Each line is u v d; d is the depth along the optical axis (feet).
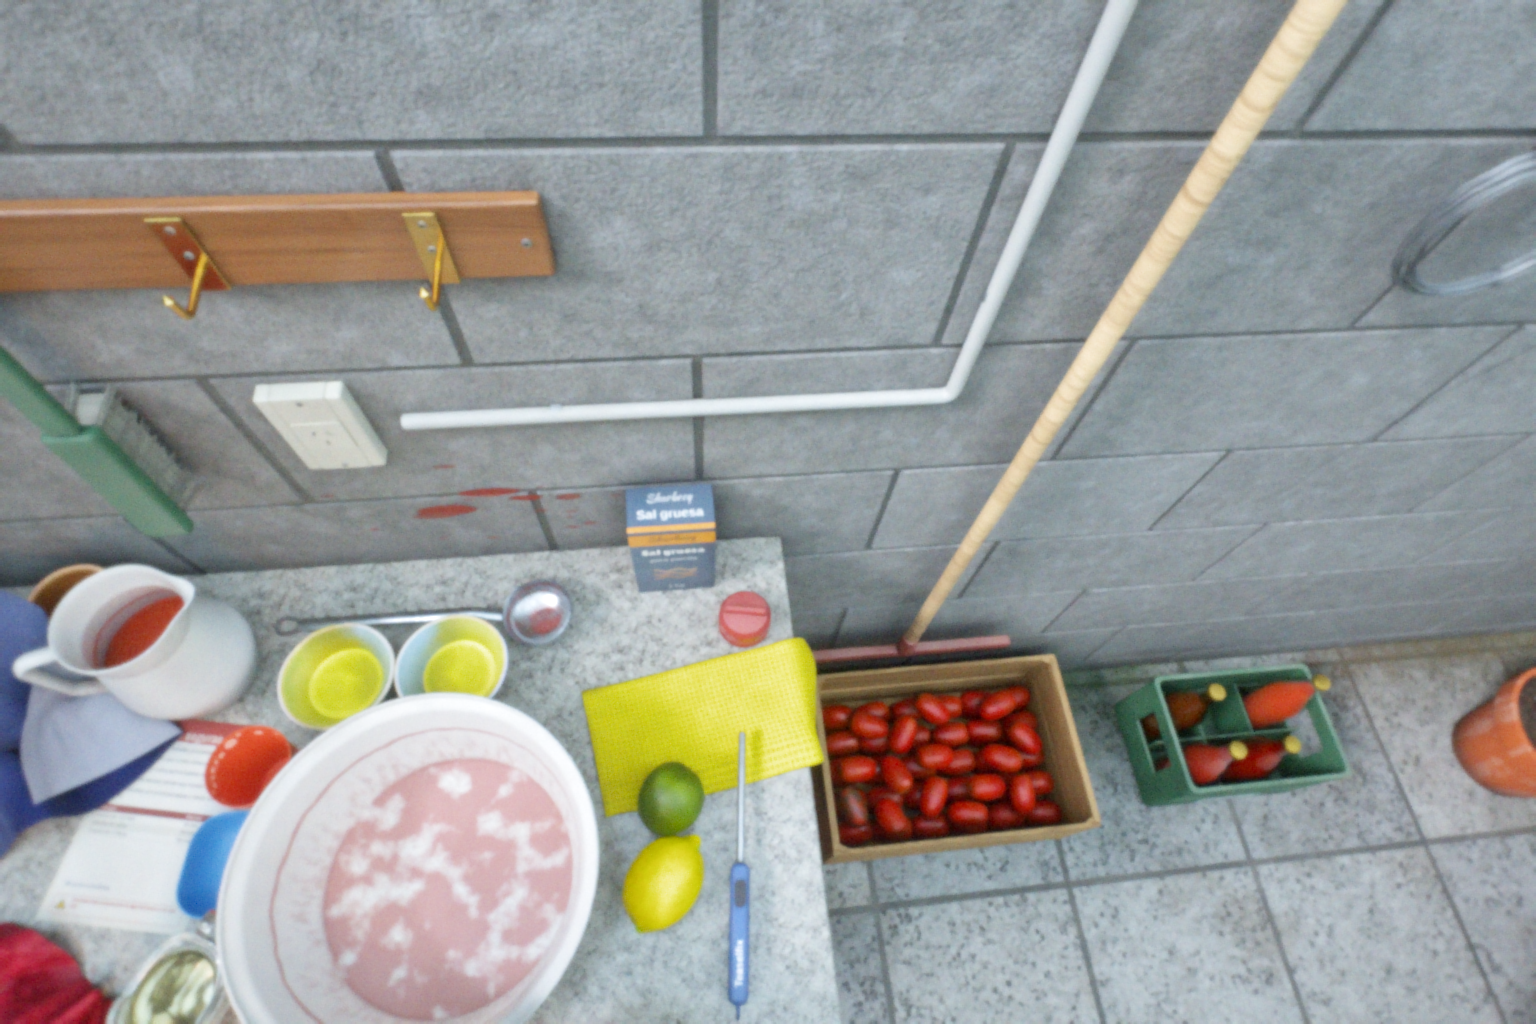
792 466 3.011
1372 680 6.237
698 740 3.068
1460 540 4.499
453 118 1.648
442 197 1.792
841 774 5.163
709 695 3.150
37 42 1.433
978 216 2.033
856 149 1.818
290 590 3.237
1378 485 3.728
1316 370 2.822
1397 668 6.298
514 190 1.813
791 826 2.957
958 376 2.564
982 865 5.414
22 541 2.884
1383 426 3.229
